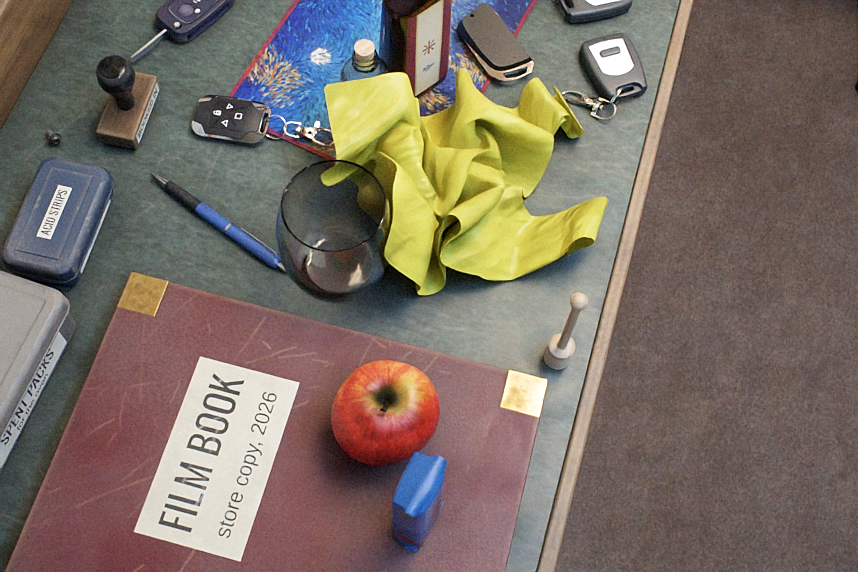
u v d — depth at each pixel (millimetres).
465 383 775
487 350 815
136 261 836
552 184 878
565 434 789
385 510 734
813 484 1700
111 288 826
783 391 1764
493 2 953
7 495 757
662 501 1680
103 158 874
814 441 1730
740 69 2034
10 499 756
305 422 759
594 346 820
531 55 932
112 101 874
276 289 830
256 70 914
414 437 704
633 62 916
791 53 2054
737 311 1822
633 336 1796
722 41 2061
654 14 955
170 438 750
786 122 1987
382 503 736
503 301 833
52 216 811
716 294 1834
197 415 758
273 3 946
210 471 741
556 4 956
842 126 1988
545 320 827
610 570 1633
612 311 832
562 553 1641
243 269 837
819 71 2039
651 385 1761
